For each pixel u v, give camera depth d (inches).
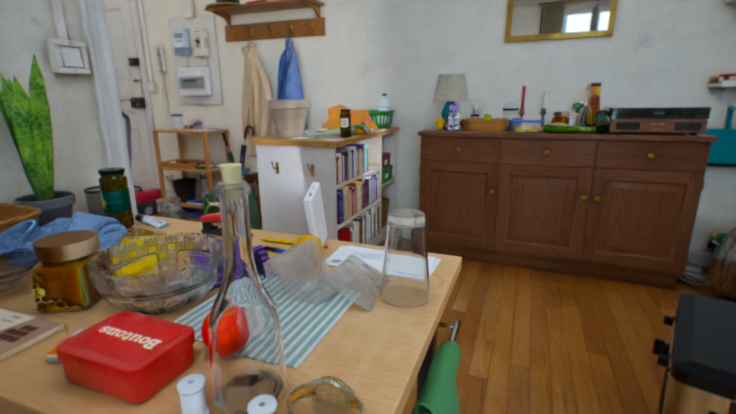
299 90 129.12
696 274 95.77
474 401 58.57
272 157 92.24
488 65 111.01
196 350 22.13
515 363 66.78
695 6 92.45
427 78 117.88
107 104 47.24
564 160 92.90
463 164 101.64
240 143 148.32
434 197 106.58
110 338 19.97
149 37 152.46
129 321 21.45
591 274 97.97
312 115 134.64
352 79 126.50
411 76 119.47
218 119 149.48
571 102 105.71
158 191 154.16
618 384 61.97
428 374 25.29
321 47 127.87
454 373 26.32
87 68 44.01
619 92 101.37
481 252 106.82
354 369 20.43
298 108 91.10
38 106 36.99
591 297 88.33
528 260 102.75
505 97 111.28
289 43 128.69
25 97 38.72
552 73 105.78
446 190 104.87
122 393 18.22
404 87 120.99
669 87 97.50
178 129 147.77
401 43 118.33
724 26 91.46
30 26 40.01
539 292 90.63
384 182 120.76
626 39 98.41
